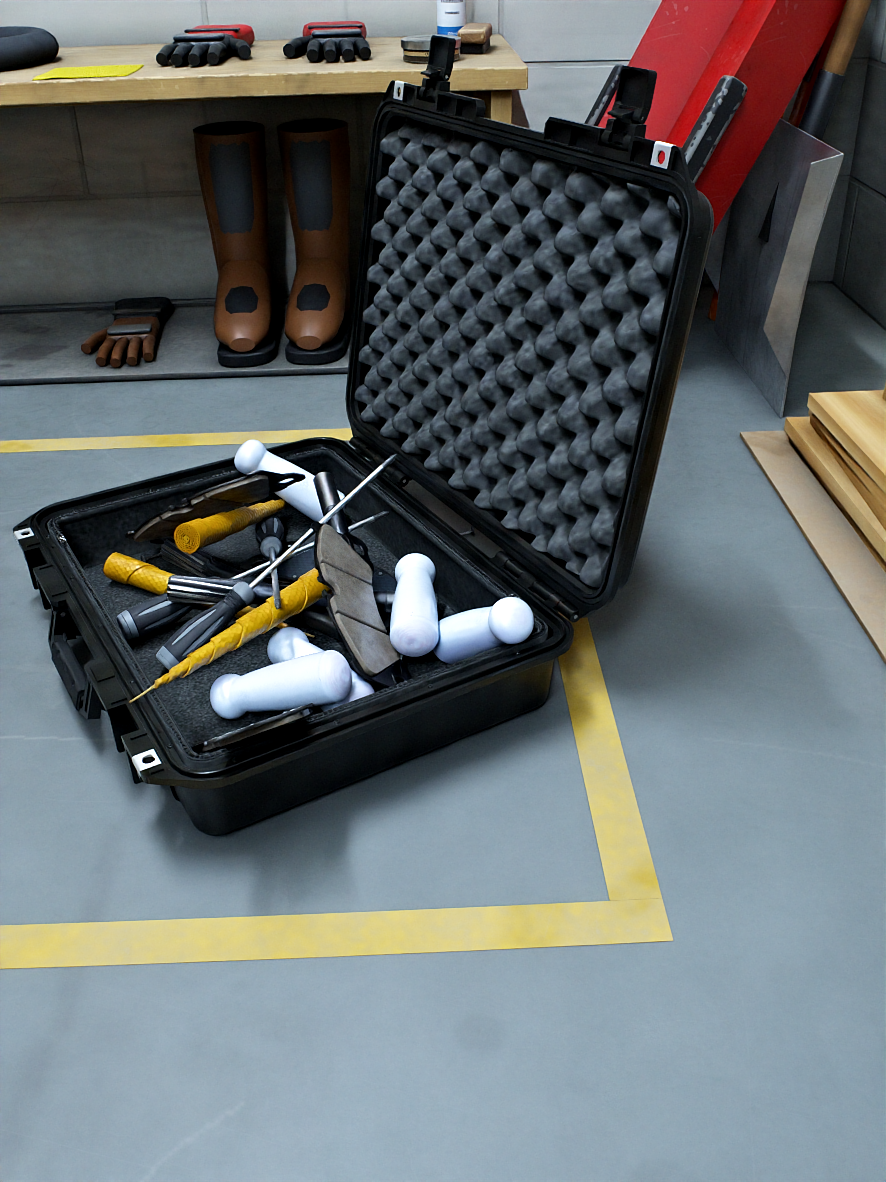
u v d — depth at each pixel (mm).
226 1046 719
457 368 1110
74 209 1963
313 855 864
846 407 1355
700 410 1590
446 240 1109
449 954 780
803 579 1196
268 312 1784
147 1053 715
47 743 983
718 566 1222
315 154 1726
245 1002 748
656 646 1095
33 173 1926
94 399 1665
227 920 809
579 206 947
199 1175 645
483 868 849
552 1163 648
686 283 825
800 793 913
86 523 1188
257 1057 712
